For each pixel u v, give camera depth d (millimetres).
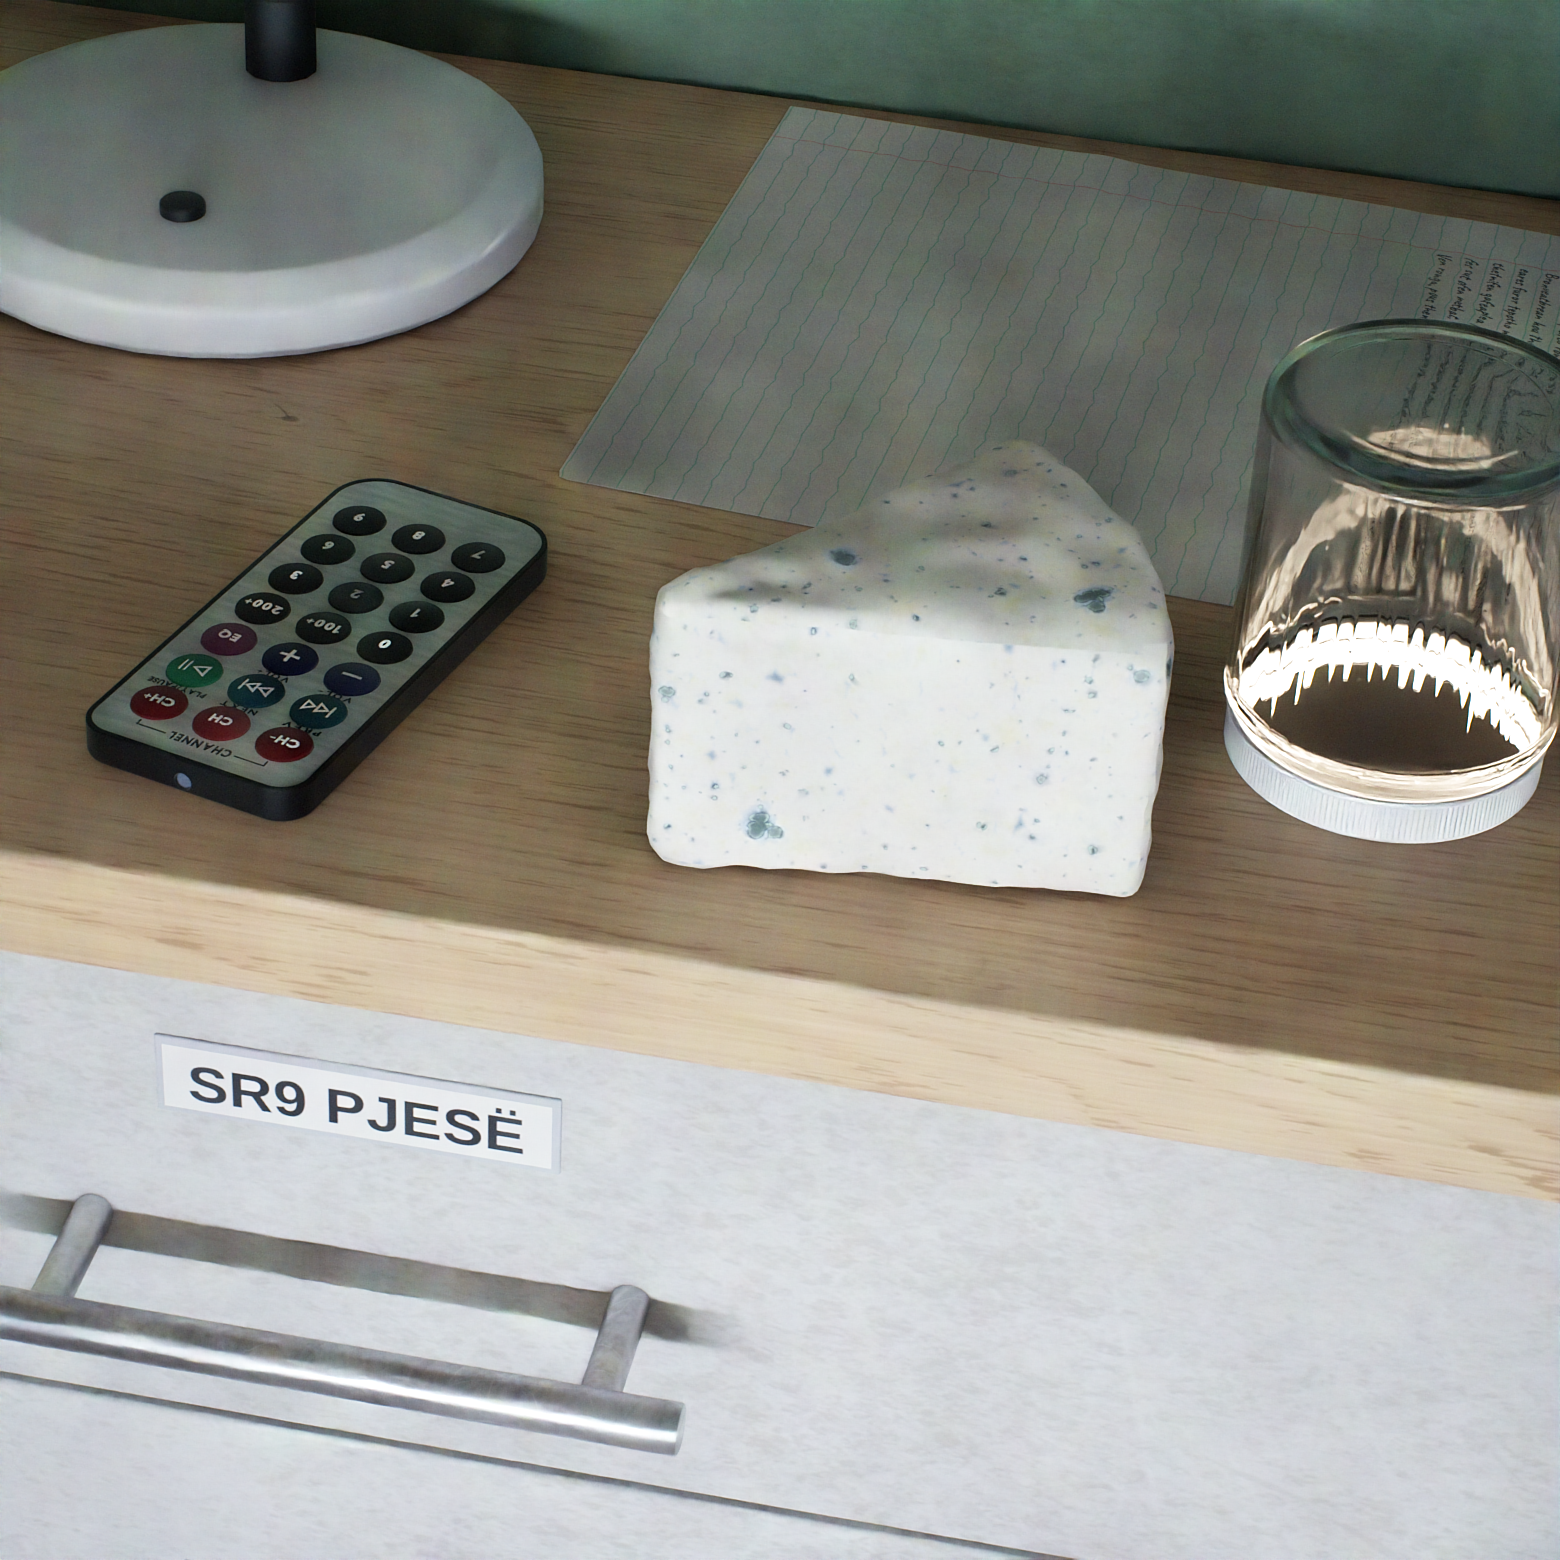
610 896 847
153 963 857
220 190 1048
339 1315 936
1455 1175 824
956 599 822
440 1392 883
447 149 1074
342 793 871
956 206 1107
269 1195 918
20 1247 943
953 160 1130
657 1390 931
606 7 1155
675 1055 845
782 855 852
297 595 917
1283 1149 829
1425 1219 859
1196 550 969
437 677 903
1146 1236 876
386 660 897
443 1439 953
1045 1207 877
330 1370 886
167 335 1011
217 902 844
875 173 1121
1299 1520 916
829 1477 937
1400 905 859
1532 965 844
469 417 1003
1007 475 863
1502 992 836
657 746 837
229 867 848
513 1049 879
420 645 904
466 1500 964
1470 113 1124
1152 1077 824
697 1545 958
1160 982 833
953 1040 829
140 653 911
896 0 1137
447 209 1047
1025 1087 832
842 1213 889
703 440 999
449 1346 935
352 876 847
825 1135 877
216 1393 959
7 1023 902
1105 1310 891
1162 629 819
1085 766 830
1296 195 1123
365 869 850
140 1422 969
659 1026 841
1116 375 1036
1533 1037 825
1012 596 825
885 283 1069
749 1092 873
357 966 847
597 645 923
